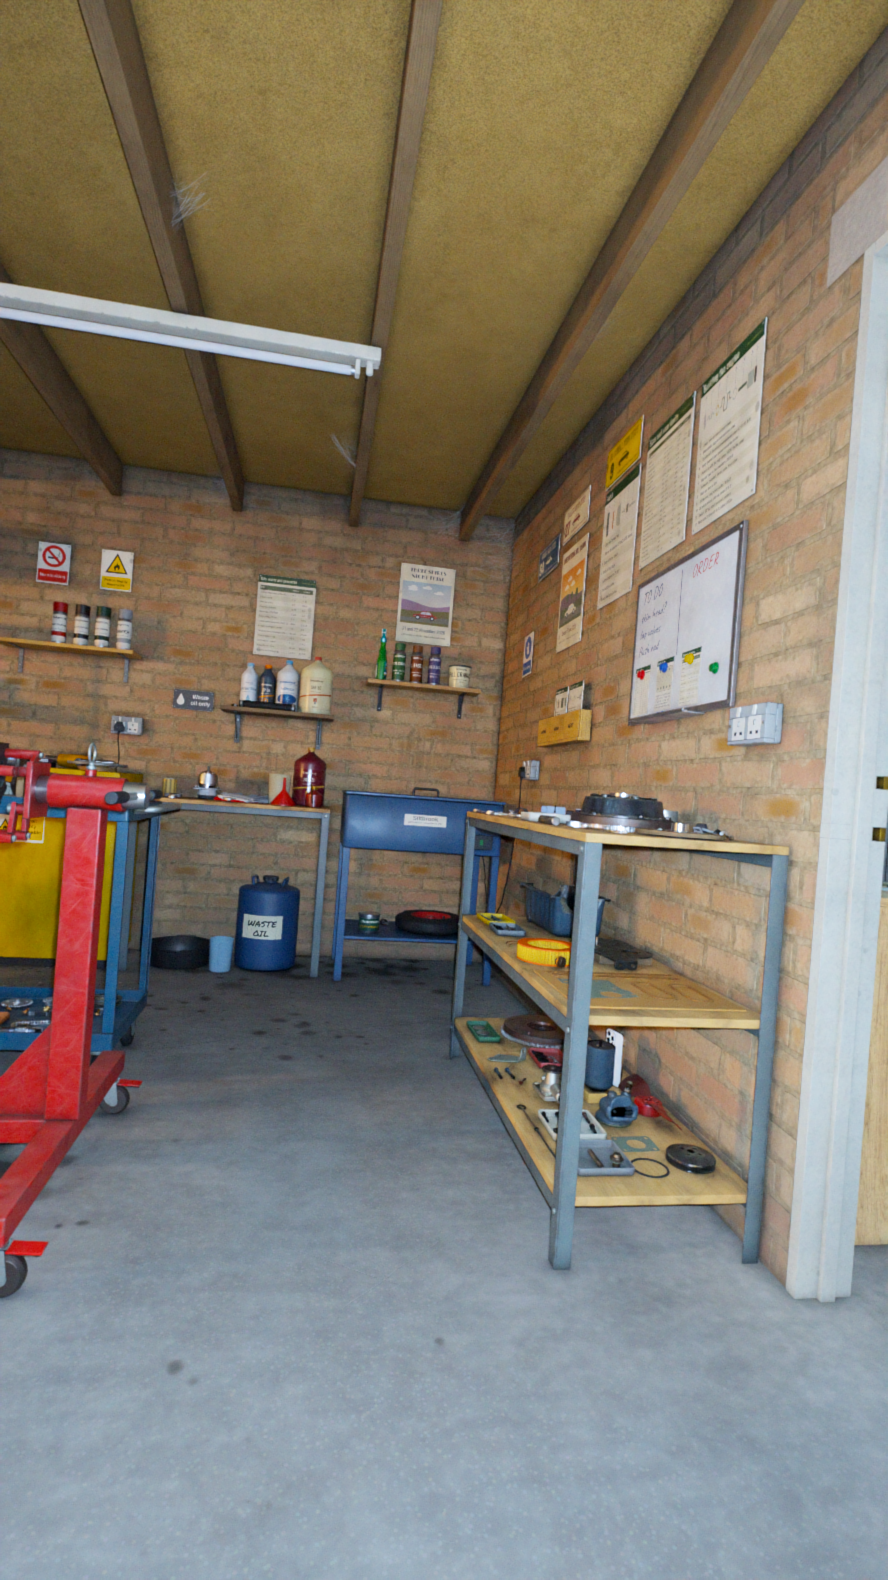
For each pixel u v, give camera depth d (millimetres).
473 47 1548
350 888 4022
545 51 1545
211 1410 1083
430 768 4084
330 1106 2137
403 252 2152
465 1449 1050
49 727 3762
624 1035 2270
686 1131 1820
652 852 2175
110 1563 864
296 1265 1422
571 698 2858
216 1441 1033
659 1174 1595
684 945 1949
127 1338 1208
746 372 1843
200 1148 1840
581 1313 1348
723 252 2019
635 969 1904
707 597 1937
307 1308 1308
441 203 1963
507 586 4139
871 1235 1637
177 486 3847
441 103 1679
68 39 1595
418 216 2013
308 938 3988
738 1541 946
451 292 2309
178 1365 1161
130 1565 863
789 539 1629
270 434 3347
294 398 3017
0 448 3707
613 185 1865
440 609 4072
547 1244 1550
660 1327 1327
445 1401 1130
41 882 3346
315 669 3800
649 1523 961
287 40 1562
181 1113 2022
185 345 2265
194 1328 1241
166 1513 927
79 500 3772
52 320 2198
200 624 3874
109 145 1859
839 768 1432
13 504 3720
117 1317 1252
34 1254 1275
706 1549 933
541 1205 1698
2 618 3719
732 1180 1593
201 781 3712
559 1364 1222
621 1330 1312
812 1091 1433
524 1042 2368
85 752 3792
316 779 3810
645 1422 1119
